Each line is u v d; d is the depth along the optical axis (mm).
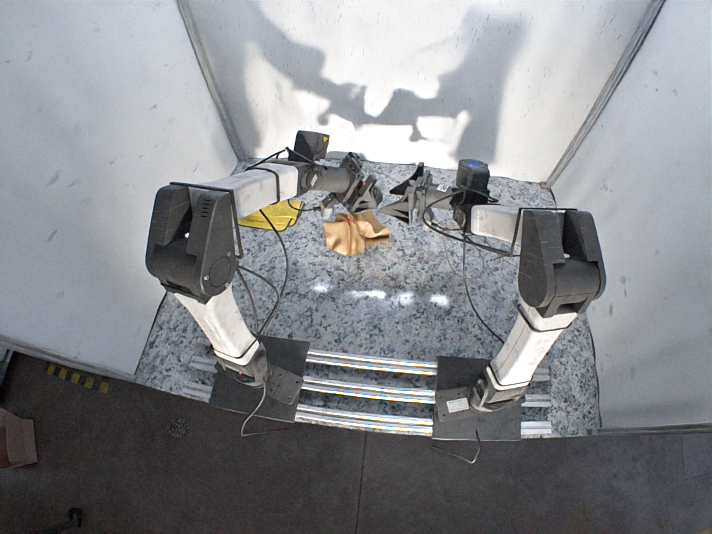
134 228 596
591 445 1183
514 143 824
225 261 312
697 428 295
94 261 495
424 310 717
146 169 593
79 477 1079
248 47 619
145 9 392
